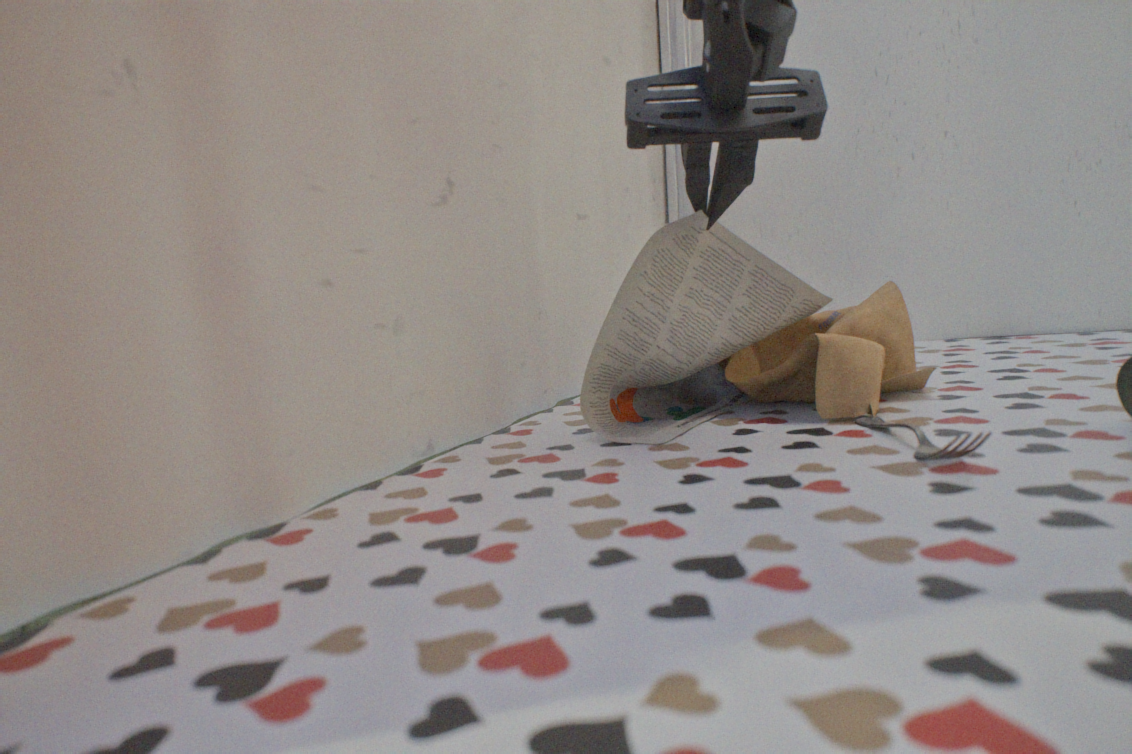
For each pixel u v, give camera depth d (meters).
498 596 0.366
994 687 0.258
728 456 0.587
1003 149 1.095
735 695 0.265
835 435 0.622
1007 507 0.424
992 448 0.542
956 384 0.790
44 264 0.407
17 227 0.399
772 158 1.226
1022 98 1.078
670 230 0.677
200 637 0.358
